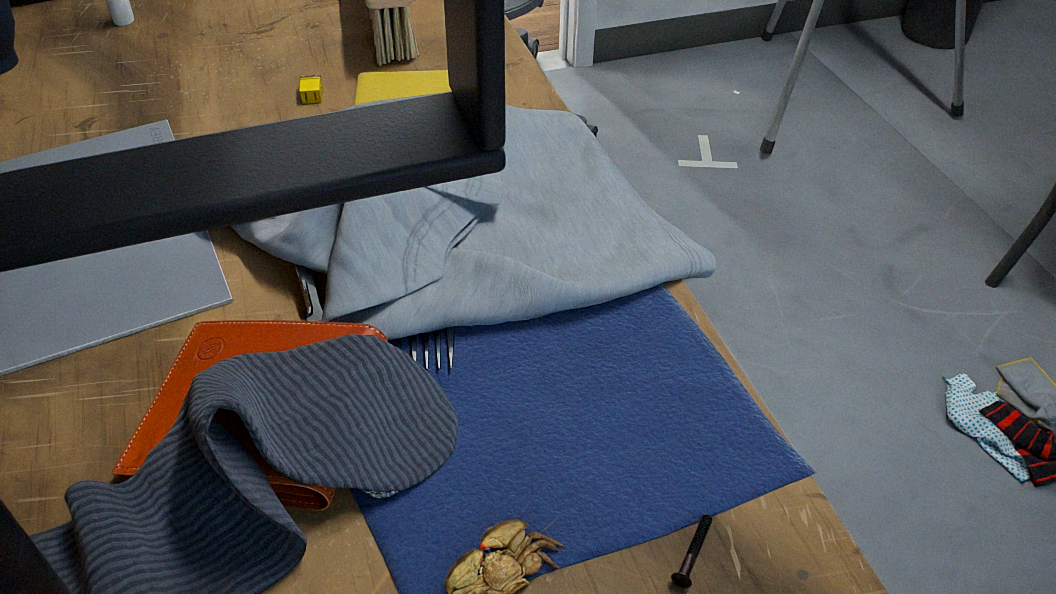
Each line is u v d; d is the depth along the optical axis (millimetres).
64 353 461
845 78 2401
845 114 2272
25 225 168
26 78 660
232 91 648
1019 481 1476
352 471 390
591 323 484
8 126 614
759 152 2145
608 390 450
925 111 2291
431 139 189
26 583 241
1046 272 1852
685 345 472
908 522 1419
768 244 1903
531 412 440
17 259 165
